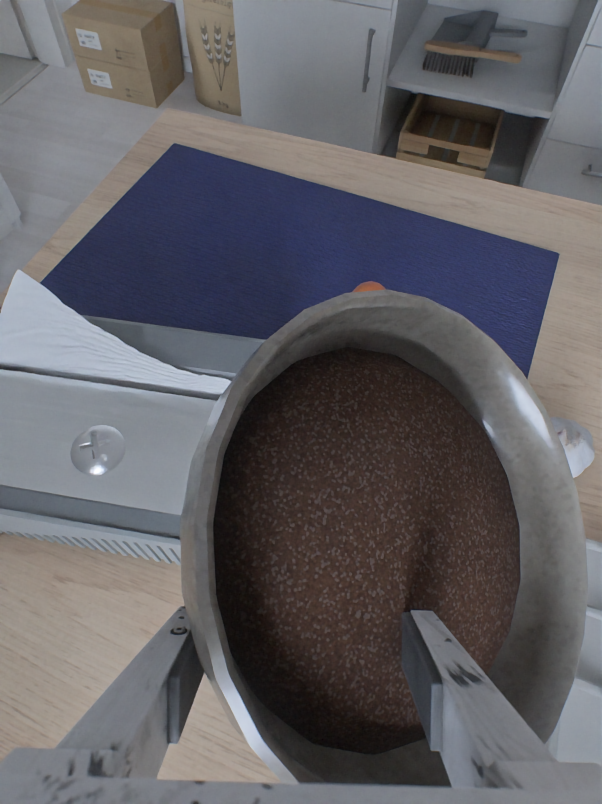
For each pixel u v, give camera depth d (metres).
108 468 0.376
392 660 0.128
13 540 0.419
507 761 0.072
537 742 0.080
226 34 1.996
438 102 2.033
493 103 1.567
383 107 1.699
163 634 0.115
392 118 1.919
